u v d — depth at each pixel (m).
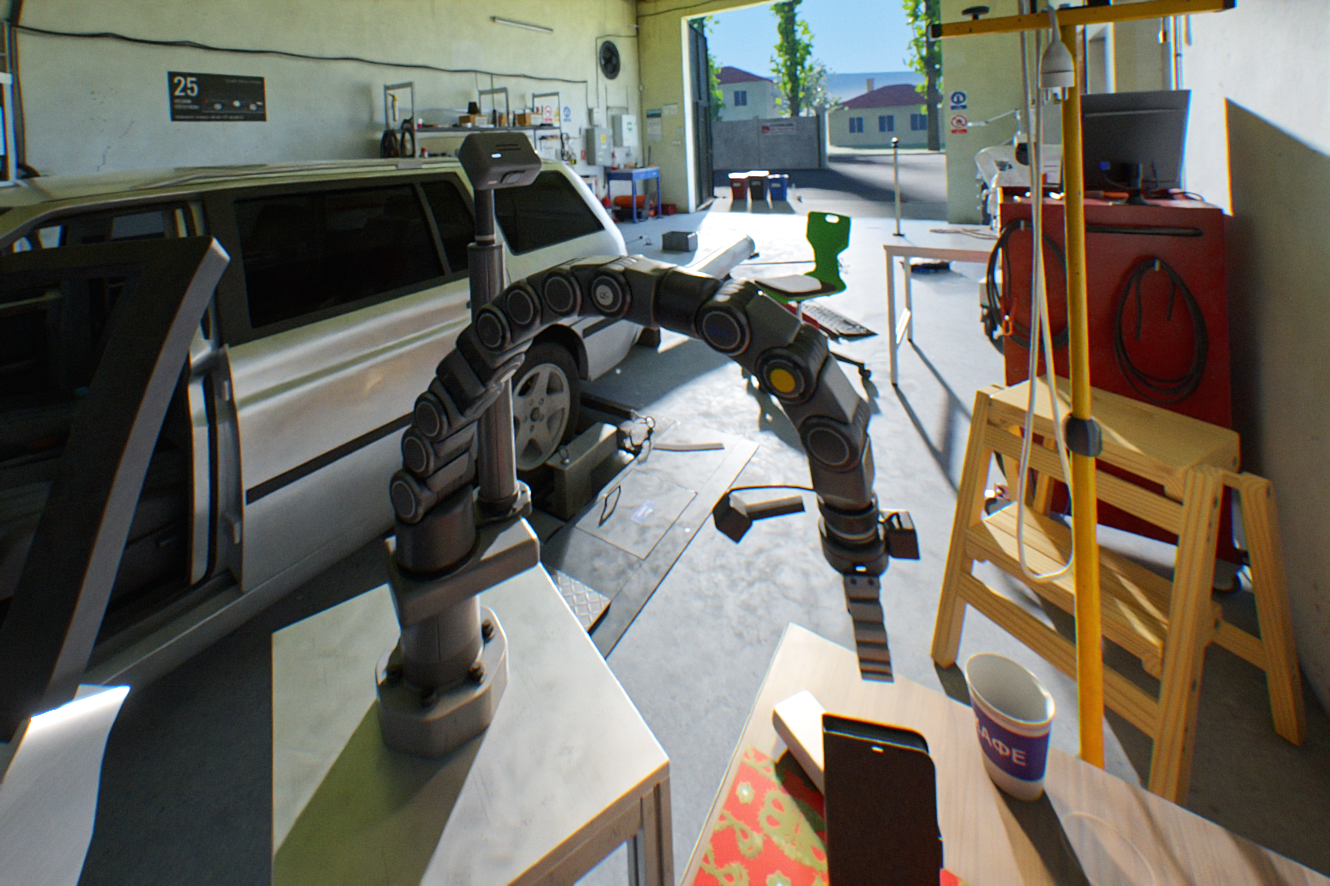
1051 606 1.621
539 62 8.277
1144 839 0.522
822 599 1.682
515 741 0.644
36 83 3.918
